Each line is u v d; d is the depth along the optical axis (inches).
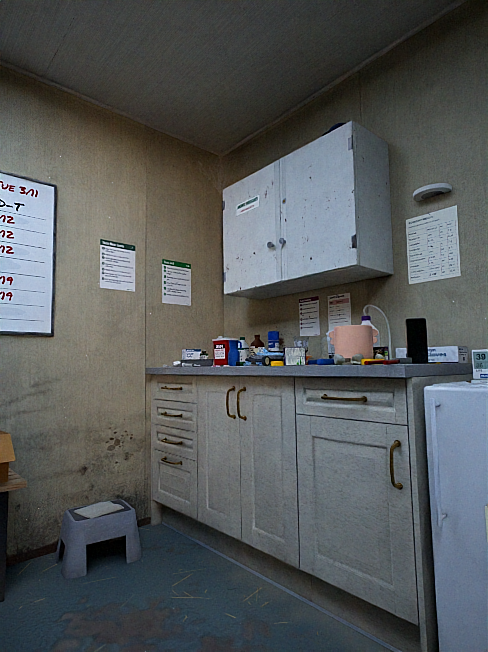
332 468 57.18
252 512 68.86
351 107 84.78
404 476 49.33
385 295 77.08
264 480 67.06
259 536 67.32
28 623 58.89
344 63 82.89
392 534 50.17
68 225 87.41
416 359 57.40
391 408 51.25
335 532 56.38
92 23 72.62
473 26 67.65
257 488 68.39
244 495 70.46
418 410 49.60
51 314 83.14
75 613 60.98
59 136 87.61
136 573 72.25
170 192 104.91
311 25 73.61
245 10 70.34
